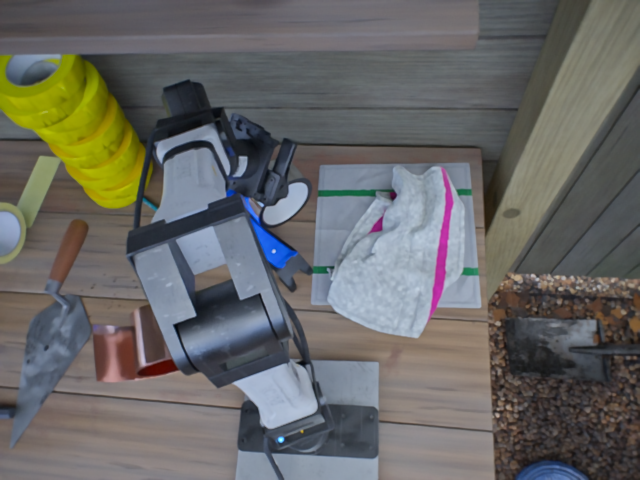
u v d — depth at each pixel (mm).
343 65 777
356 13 446
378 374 751
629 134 983
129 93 887
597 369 1549
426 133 909
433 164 908
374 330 796
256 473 713
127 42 472
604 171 1103
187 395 787
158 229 376
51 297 883
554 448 1479
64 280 833
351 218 880
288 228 887
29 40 482
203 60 796
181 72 826
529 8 653
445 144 934
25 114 702
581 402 1522
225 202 382
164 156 503
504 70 754
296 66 788
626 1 528
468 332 779
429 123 883
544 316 1634
